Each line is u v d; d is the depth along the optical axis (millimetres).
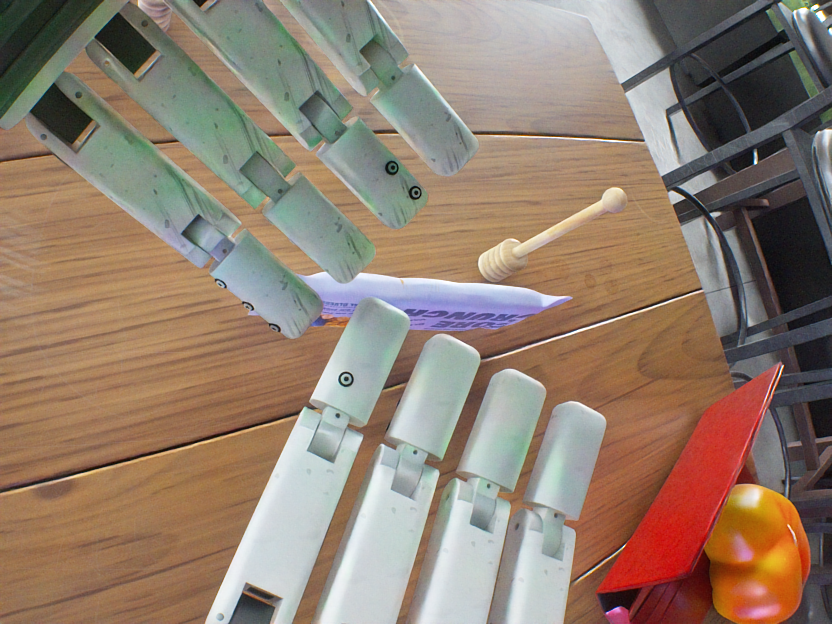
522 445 130
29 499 187
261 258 130
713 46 2169
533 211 379
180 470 224
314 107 124
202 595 213
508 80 408
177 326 240
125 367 223
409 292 243
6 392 194
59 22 76
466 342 319
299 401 260
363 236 139
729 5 2049
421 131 134
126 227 238
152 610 200
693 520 279
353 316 129
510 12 440
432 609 104
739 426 327
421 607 107
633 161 467
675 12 2284
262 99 117
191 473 226
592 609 314
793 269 2057
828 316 1949
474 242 343
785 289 2101
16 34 73
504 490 130
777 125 930
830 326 898
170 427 227
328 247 135
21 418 194
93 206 232
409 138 137
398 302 240
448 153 138
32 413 197
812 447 1561
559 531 128
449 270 327
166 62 101
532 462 320
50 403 203
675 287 447
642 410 383
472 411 308
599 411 360
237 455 238
